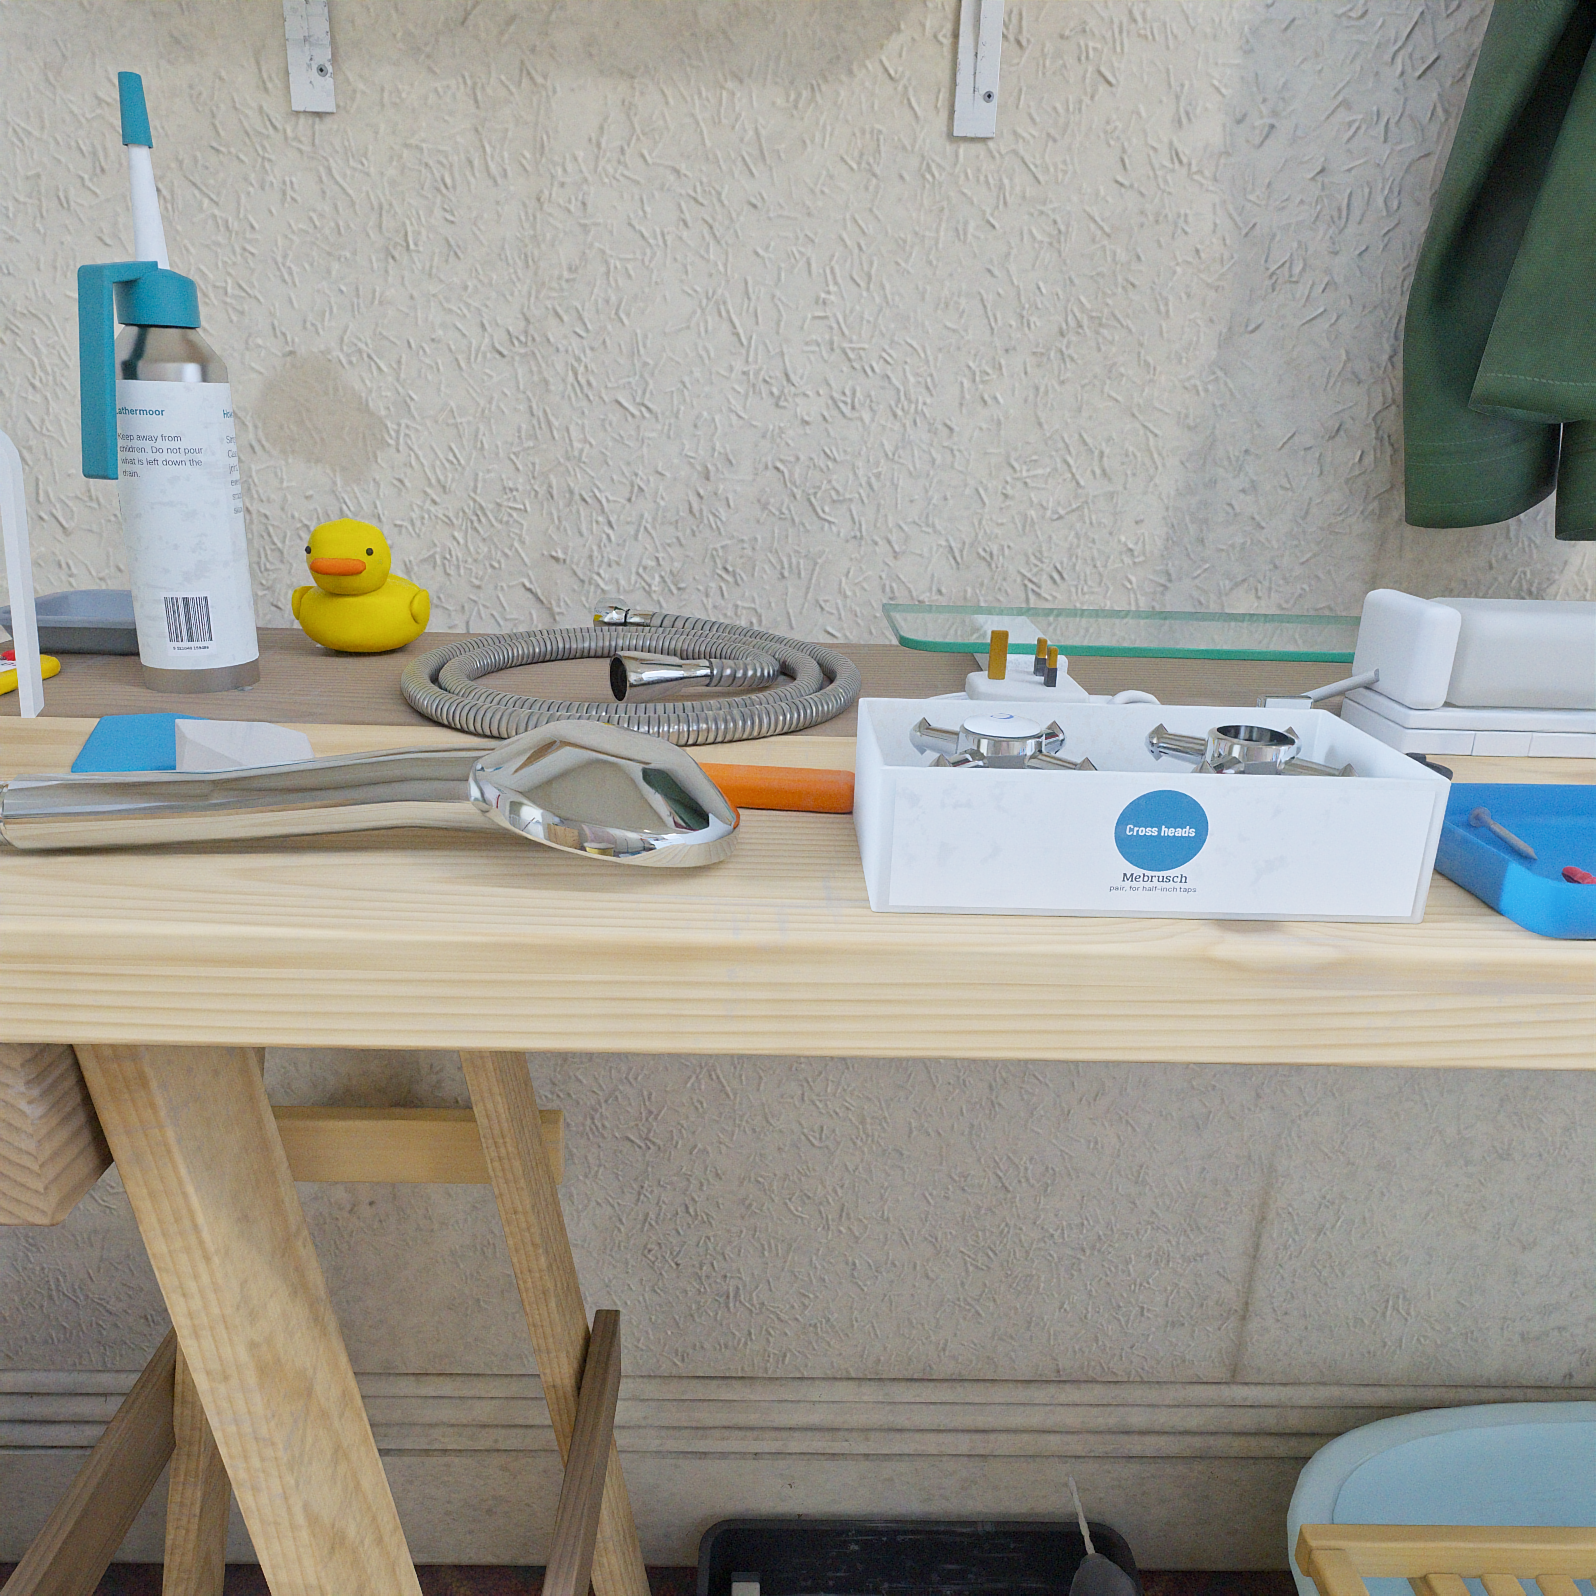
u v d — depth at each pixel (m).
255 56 0.694
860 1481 0.997
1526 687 0.549
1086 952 0.348
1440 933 0.364
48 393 0.748
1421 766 0.370
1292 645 0.810
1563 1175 0.943
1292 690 0.678
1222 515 0.783
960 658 0.735
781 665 0.673
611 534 0.780
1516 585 0.800
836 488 0.774
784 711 0.550
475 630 0.798
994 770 0.352
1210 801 0.355
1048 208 0.725
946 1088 0.910
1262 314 0.746
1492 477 0.713
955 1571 0.998
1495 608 0.554
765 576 0.790
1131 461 0.772
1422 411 0.707
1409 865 0.363
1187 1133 0.926
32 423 0.753
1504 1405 0.946
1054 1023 0.355
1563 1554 0.797
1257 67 0.704
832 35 0.696
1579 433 0.709
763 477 0.771
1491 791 0.450
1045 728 0.415
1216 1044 0.358
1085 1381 0.997
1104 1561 0.808
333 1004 0.349
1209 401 0.761
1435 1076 0.914
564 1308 0.837
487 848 0.407
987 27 0.692
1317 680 0.706
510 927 0.348
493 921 0.351
